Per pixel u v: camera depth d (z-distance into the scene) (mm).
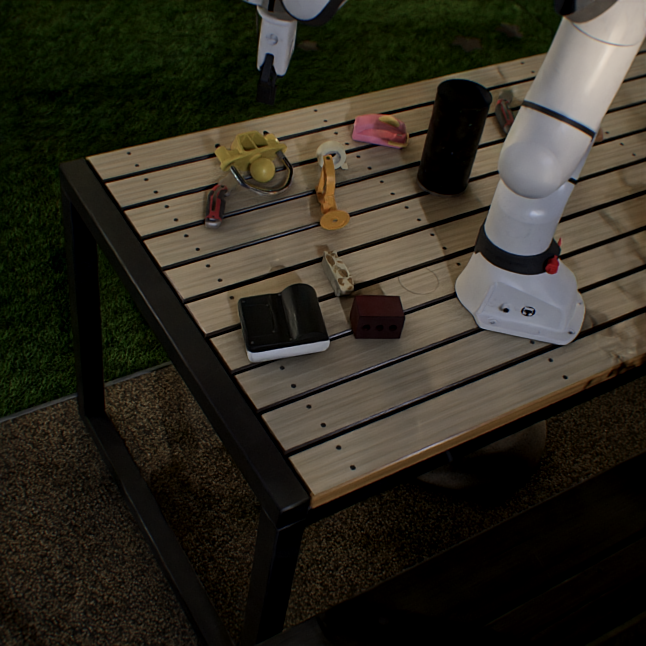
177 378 2439
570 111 1339
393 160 1927
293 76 3491
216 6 3772
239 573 2086
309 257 1696
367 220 1786
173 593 2034
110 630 1961
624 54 1289
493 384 1543
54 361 2440
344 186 1850
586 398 1643
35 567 2035
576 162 1382
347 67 3580
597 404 2561
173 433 2320
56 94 3225
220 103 3321
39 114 3147
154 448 2283
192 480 2235
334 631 1539
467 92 1808
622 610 1630
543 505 1760
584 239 1830
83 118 3151
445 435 1459
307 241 1724
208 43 3574
